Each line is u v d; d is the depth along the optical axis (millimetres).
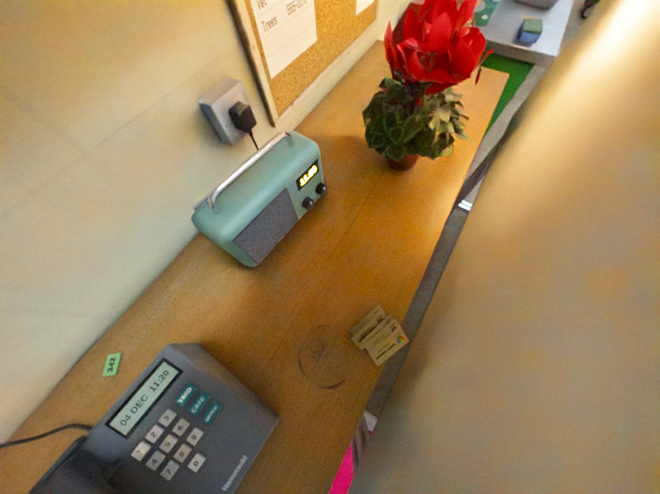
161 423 299
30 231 269
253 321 412
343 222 496
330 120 635
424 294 1320
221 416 315
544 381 174
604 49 391
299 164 374
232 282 444
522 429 171
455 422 247
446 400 285
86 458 266
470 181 1137
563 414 150
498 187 551
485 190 655
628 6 391
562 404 153
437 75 315
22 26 205
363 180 544
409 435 326
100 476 260
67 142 262
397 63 355
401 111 406
